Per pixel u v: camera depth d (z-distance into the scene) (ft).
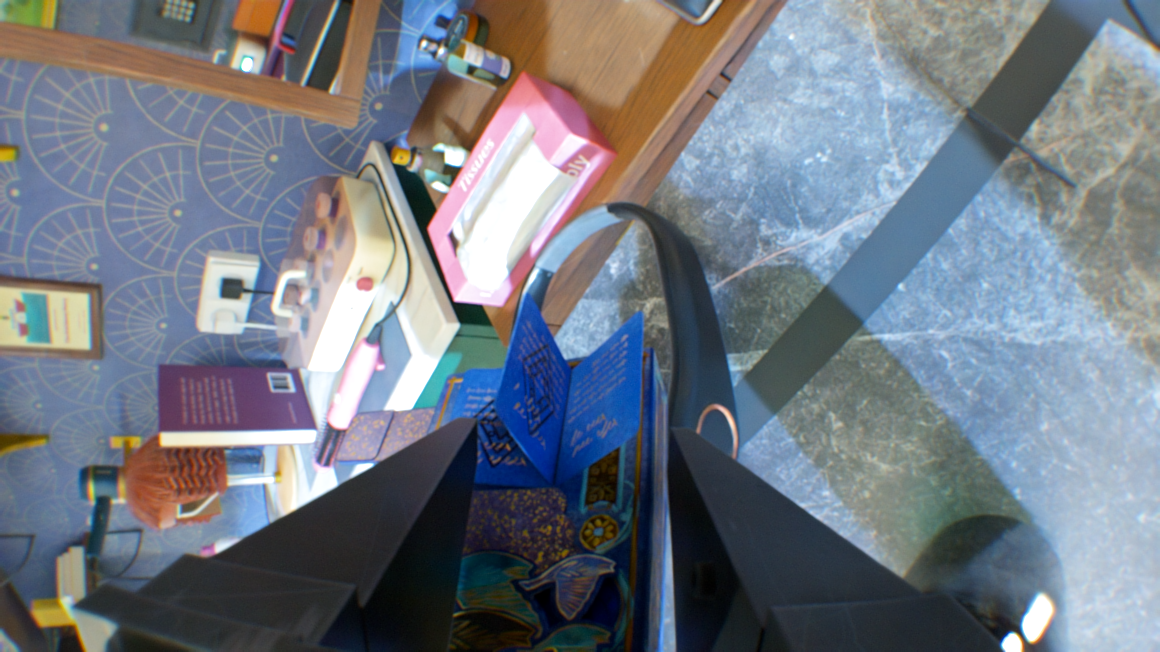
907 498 0.743
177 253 2.621
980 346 0.678
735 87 1.009
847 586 0.208
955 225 0.709
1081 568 0.539
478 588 0.357
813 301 0.883
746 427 0.966
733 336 0.999
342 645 0.170
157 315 2.830
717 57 1.354
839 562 0.227
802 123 0.903
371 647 0.194
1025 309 0.631
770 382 0.936
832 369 0.853
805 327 0.892
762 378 0.949
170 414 2.511
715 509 0.284
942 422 0.714
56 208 2.049
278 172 2.600
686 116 1.482
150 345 2.952
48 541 3.725
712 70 1.384
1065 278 0.589
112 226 2.295
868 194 0.814
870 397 0.801
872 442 0.793
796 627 0.170
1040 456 0.603
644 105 1.515
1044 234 0.611
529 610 0.335
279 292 2.253
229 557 0.206
